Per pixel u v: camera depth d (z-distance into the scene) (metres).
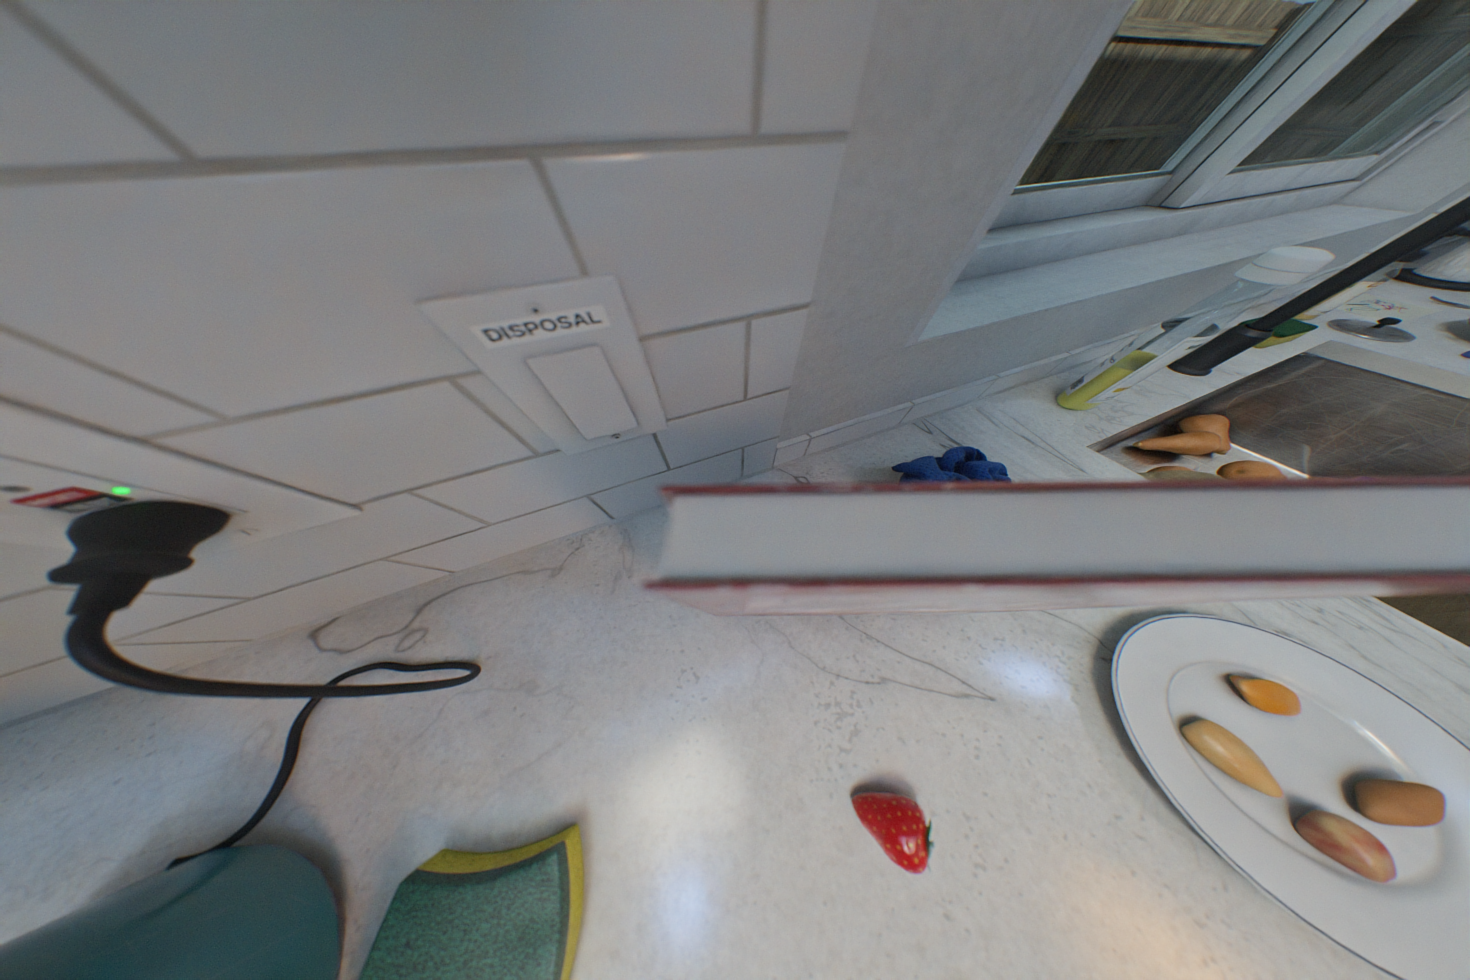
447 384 0.140
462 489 0.200
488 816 0.192
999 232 0.367
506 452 0.188
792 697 0.229
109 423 0.106
